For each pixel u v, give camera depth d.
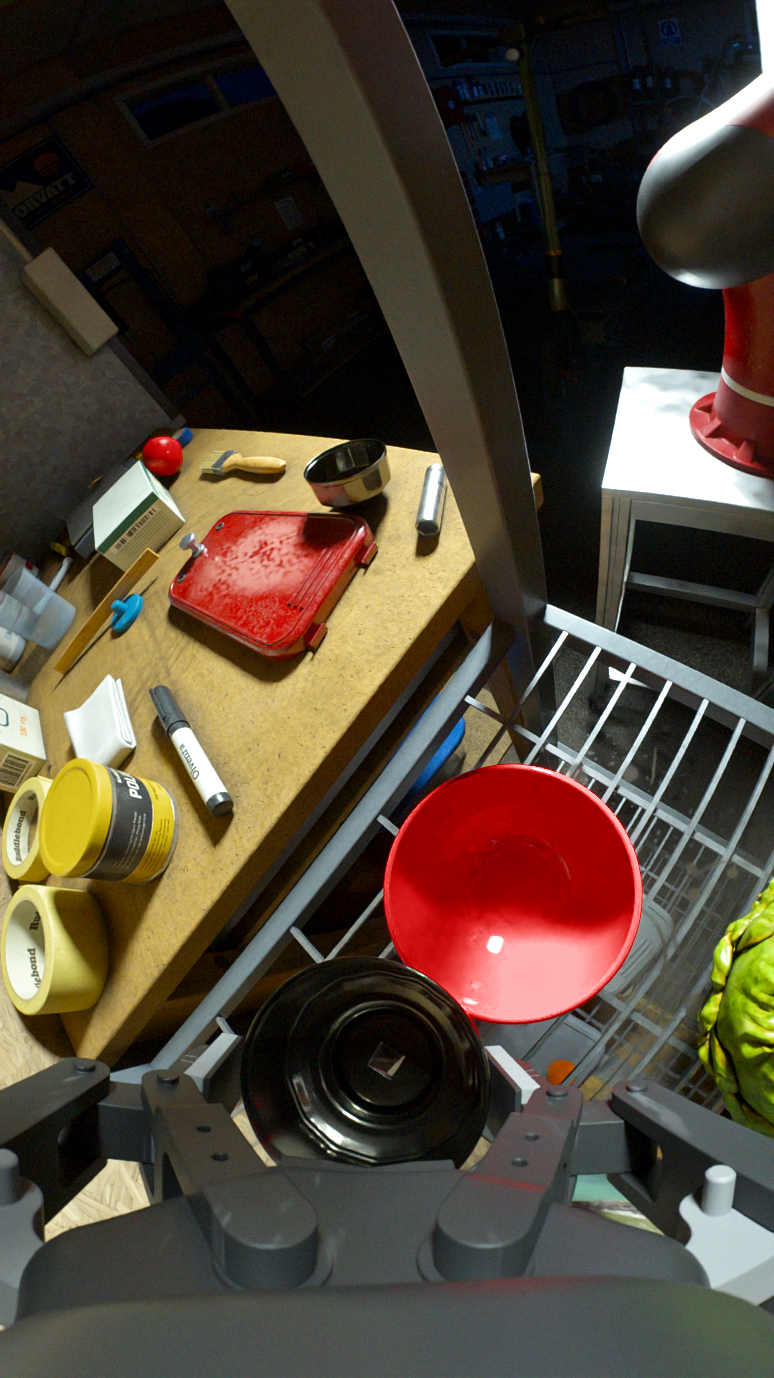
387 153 0.067
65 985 0.196
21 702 0.448
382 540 0.316
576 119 2.459
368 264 0.106
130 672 0.372
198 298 1.908
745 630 0.950
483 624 0.375
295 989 0.107
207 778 0.252
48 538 0.820
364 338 2.346
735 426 0.402
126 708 0.347
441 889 0.206
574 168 3.161
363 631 0.280
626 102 2.066
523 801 0.207
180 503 0.511
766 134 0.086
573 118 2.544
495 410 0.148
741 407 0.378
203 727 0.297
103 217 1.281
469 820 0.215
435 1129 0.086
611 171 2.821
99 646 0.424
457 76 1.744
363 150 0.068
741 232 0.148
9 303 0.508
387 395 2.275
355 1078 0.107
